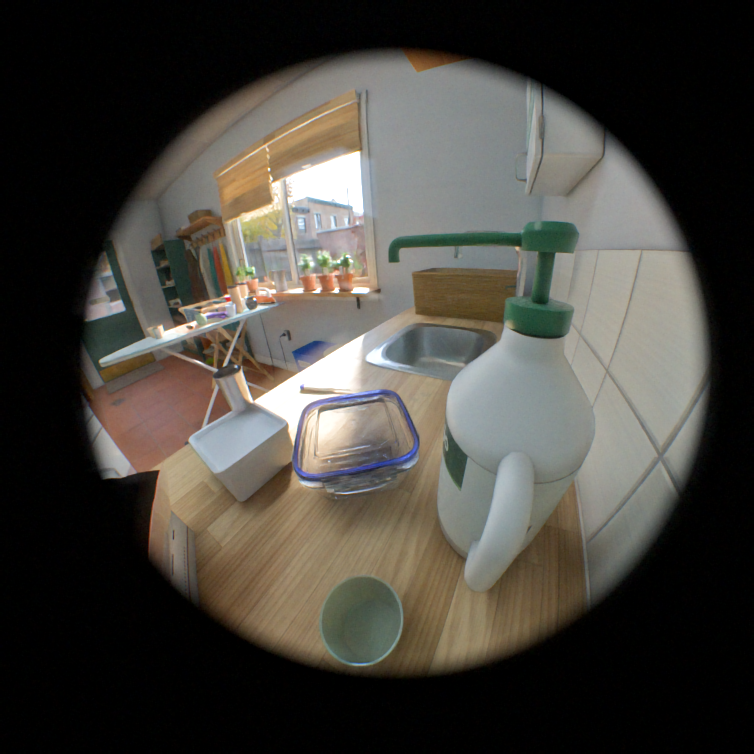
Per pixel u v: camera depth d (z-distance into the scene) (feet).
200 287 8.990
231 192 6.006
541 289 0.458
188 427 5.537
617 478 0.579
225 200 6.245
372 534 0.772
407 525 0.800
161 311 10.182
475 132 3.172
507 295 2.853
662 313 0.487
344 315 6.214
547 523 0.739
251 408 1.170
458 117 3.151
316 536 0.763
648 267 0.557
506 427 0.438
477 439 0.464
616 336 0.760
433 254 4.495
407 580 0.624
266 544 0.721
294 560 0.678
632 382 0.611
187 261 8.988
